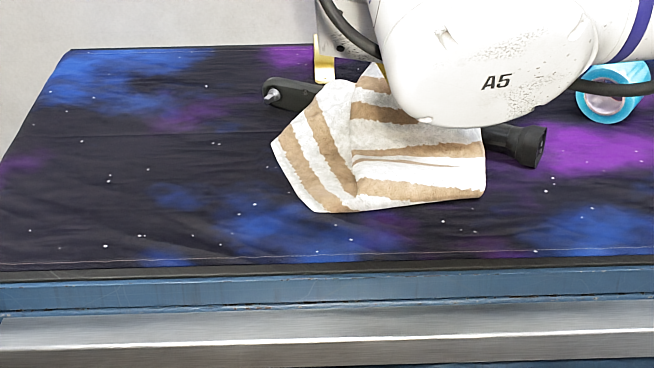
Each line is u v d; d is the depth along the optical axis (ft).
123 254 2.120
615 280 2.074
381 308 2.088
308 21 3.280
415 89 1.394
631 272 2.064
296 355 2.014
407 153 2.460
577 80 1.567
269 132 2.663
